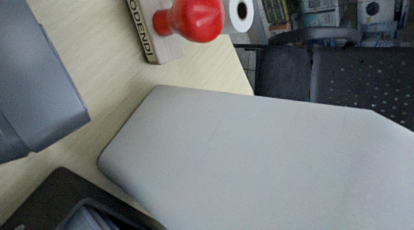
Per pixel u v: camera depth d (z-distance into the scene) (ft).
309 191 0.246
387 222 0.211
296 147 0.285
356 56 3.479
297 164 0.271
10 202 0.413
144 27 0.493
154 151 0.419
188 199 0.317
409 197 0.218
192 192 0.321
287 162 0.279
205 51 0.715
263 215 0.254
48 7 0.409
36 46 0.244
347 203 0.224
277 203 0.255
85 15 0.454
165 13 0.466
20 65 0.237
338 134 0.269
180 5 0.389
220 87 0.797
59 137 0.278
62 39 0.432
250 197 0.274
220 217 0.277
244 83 0.902
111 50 0.502
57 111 0.263
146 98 0.562
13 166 0.408
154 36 0.501
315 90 3.967
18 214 0.401
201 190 0.315
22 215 0.393
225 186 0.301
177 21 0.405
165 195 0.341
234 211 0.273
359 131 0.260
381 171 0.234
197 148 0.369
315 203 0.236
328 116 0.290
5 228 0.391
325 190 0.239
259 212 0.258
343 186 0.233
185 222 0.298
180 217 0.307
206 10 0.385
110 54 0.502
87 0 0.452
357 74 3.573
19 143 0.248
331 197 0.232
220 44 0.762
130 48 0.533
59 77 0.261
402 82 3.233
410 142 0.244
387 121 0.265
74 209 0.342
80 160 0.491
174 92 0.514
